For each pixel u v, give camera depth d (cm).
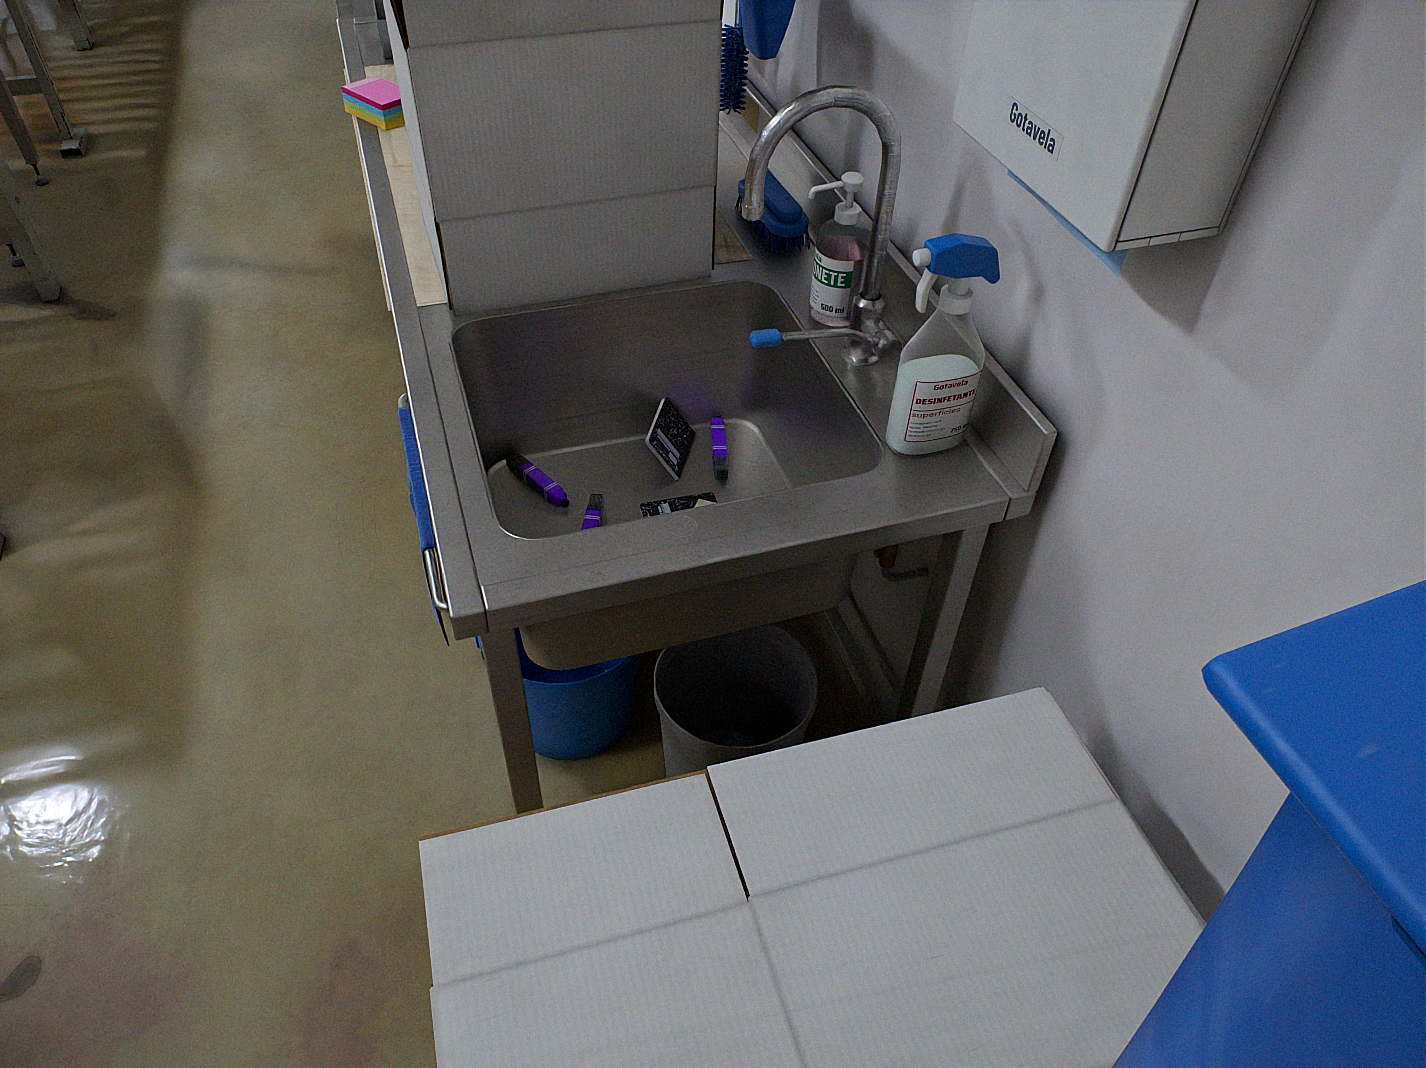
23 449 242.0
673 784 101.0
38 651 199.8
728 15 175.2
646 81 129.9
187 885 166.8
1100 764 122.5
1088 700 122.3
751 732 189.1
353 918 163.6
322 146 360.4
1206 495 96.5
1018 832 98.1
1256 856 9.5
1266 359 86.5
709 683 180.4
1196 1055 10.6
